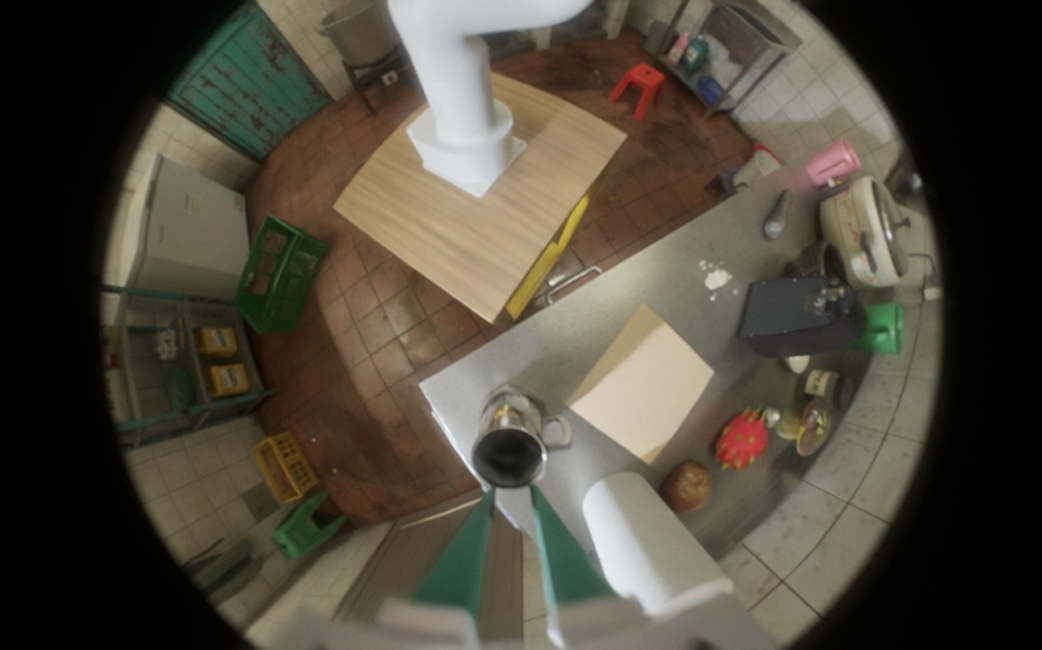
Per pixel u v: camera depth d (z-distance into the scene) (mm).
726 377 353
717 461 321
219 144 746
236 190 1146
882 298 314
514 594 414
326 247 1147
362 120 1197
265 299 1128
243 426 970
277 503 900
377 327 1148
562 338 353
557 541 83
